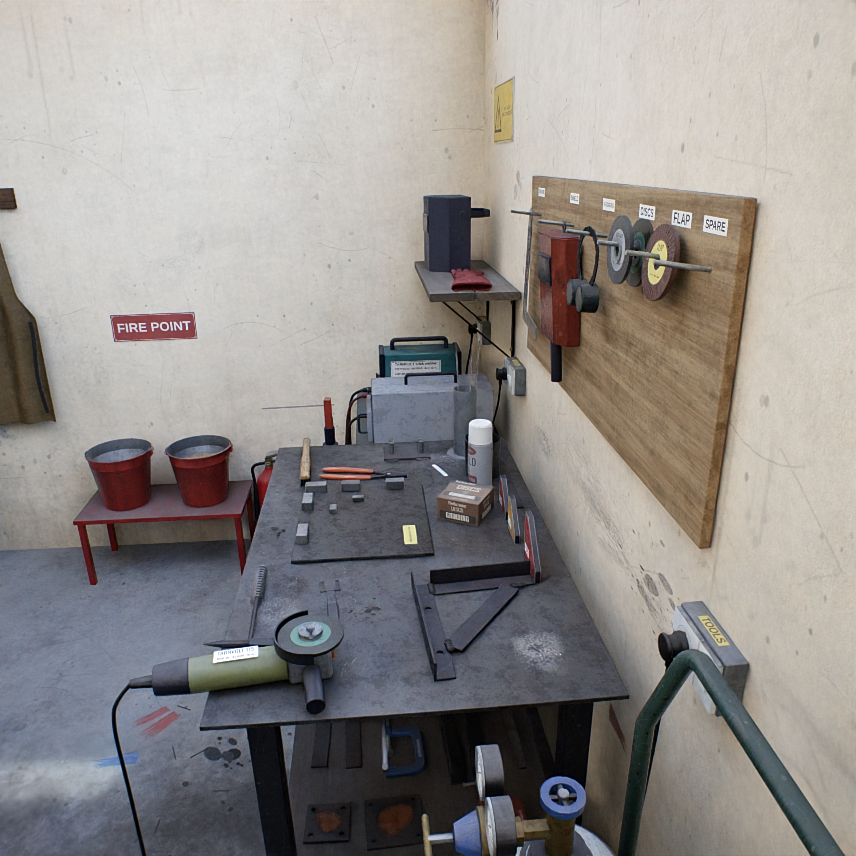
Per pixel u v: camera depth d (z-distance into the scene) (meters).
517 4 2.160
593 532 1.641
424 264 2.821
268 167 2.842
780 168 0.827
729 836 1.017
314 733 1.832
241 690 1.219
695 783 1.131
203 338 3.059
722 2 0.934
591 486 1.642
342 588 1.512
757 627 0.926
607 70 1.398
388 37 2.717
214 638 2.698
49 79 2.652
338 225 2.948
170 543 3.377
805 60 0.764
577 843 0.826
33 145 2.728
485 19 2.722
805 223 0.785
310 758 1.753
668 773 1.242
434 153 2.883
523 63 2.122
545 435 2.070
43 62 2.630
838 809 0.760
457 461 2.138
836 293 0.737
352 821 1.580
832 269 0.742
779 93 0.818
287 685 1.231
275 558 1.628
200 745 2.193
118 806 1.974
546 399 2.039
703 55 0.998
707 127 1.001
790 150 0.804
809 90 0.761
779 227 0.837
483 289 2.315
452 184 2.932
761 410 0.898
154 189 2.830
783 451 0.852
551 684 1.226
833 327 0.746
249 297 3.017
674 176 1.120
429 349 2.892
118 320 2.993
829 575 0.769
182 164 2.807
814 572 0.797
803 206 0.786
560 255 1.550
